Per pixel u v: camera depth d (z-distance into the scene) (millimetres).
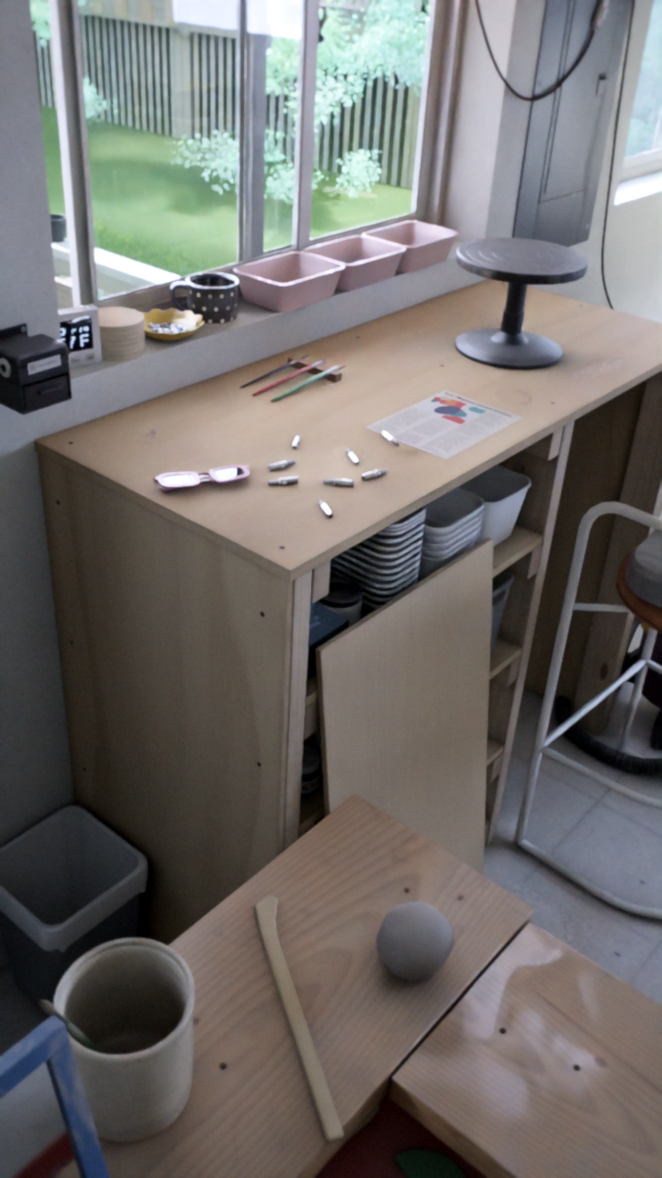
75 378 1709
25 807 2018
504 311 2097
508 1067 1162
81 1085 930
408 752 1835
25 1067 877
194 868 1901
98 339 1745
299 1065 1148
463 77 2355
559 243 2750
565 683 2894
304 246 2202
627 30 2604
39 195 1528
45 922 2134
